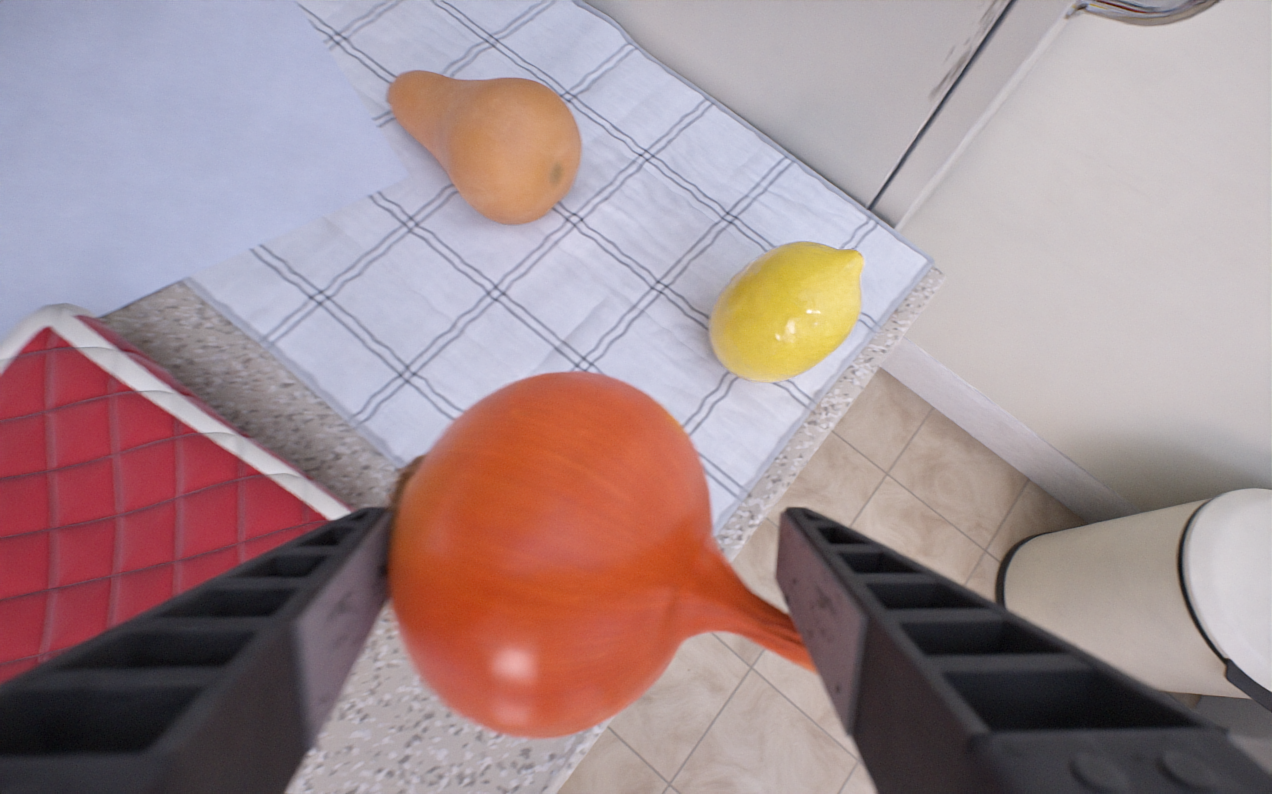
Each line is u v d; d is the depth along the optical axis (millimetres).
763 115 380
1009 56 271
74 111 350
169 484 258
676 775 1075
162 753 64
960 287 1082
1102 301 928
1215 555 830
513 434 113
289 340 317
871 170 358
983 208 946
